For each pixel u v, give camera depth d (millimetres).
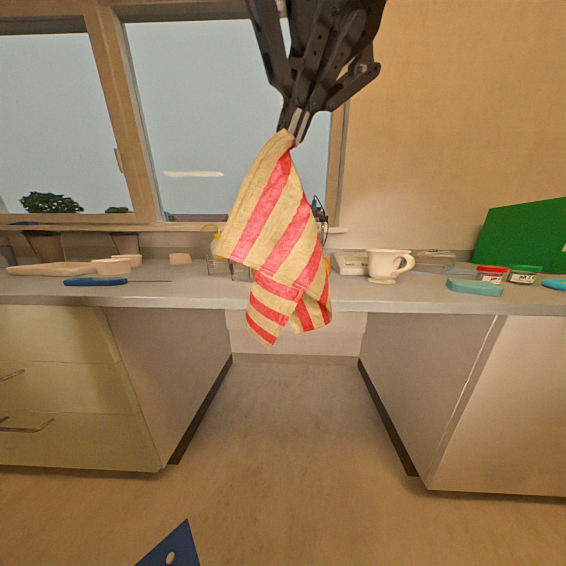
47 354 421
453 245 912
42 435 523
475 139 766
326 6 123
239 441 739
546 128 745
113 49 791
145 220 1007
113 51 794
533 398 411
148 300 350
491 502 573
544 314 329
